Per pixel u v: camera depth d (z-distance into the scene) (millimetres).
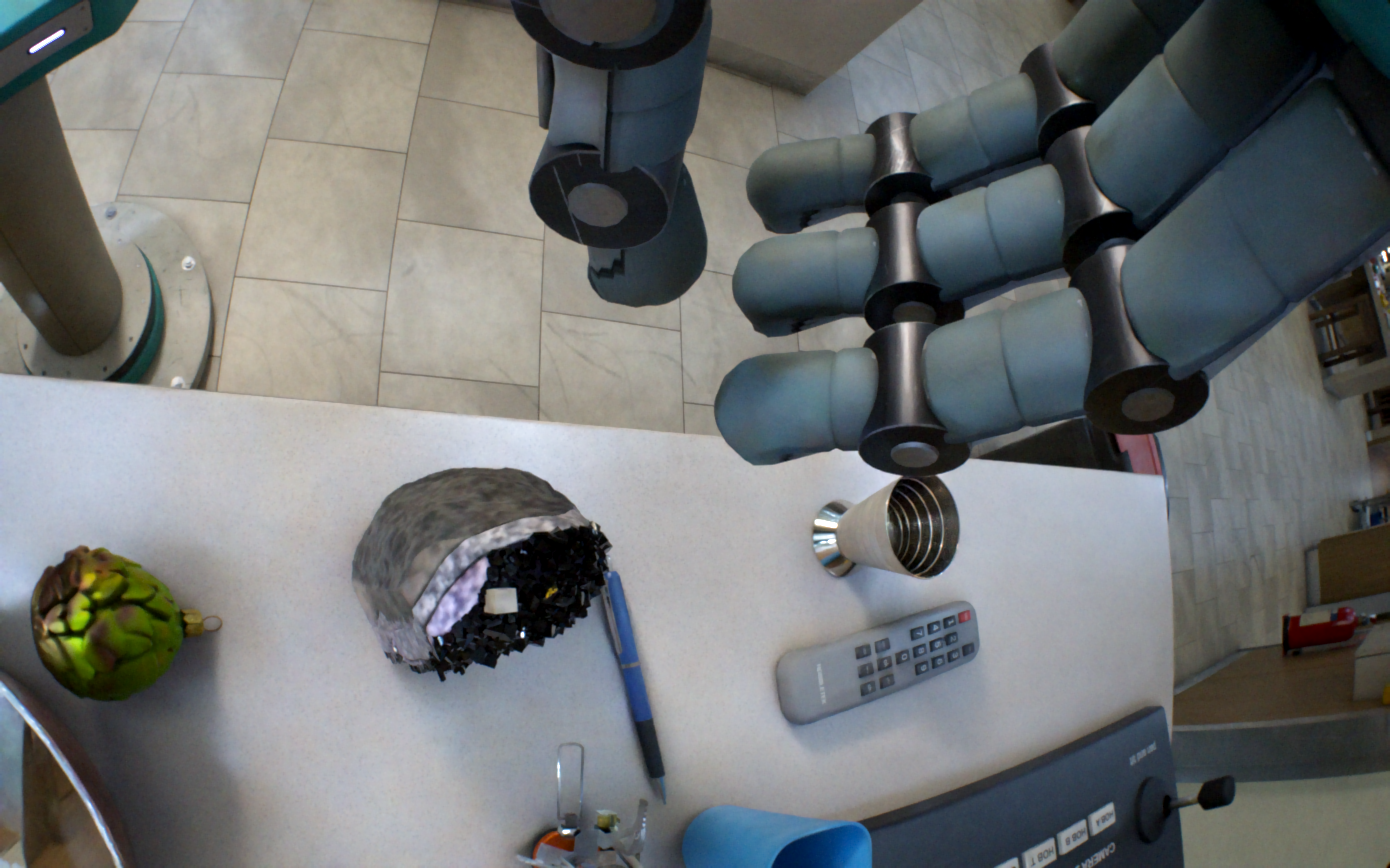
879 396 83
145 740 261
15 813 203
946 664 479
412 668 271
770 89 1863
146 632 236
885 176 97
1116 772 542
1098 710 590
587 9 56
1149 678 647
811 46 1708
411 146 1355
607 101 68
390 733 325
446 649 222
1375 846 1001
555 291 1444
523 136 1480
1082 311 68
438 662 233
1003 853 450
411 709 333
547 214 84
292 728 302
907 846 421
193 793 267
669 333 1547
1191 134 57
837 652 438
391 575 250
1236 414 3158
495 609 211
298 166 1232
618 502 411
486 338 1357
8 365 847
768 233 1736
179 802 261
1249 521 3028
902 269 89
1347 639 1944
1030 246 78
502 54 1497
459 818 330
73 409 274
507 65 1497
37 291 638
